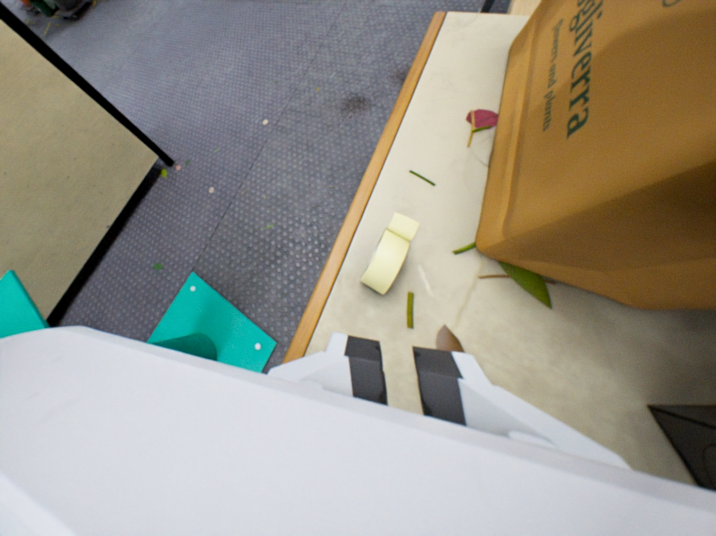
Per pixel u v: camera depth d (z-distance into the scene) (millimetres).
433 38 362
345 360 76
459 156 285
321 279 274
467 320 225
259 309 1080
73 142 1048
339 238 286
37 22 3316
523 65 269
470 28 351
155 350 69
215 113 1651
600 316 203
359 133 1288
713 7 107
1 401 52
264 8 1977
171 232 1369
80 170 1111
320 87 1487
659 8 132
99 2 2990
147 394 52
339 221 1135
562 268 200
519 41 298
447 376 66
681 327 189
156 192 1517
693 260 134
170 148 1637
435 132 304
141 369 60
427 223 266
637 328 195
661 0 132
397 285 251
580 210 142
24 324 441
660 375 183
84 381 57
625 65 141
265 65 1703
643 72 129
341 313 255
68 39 2808
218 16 2120
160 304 1217
